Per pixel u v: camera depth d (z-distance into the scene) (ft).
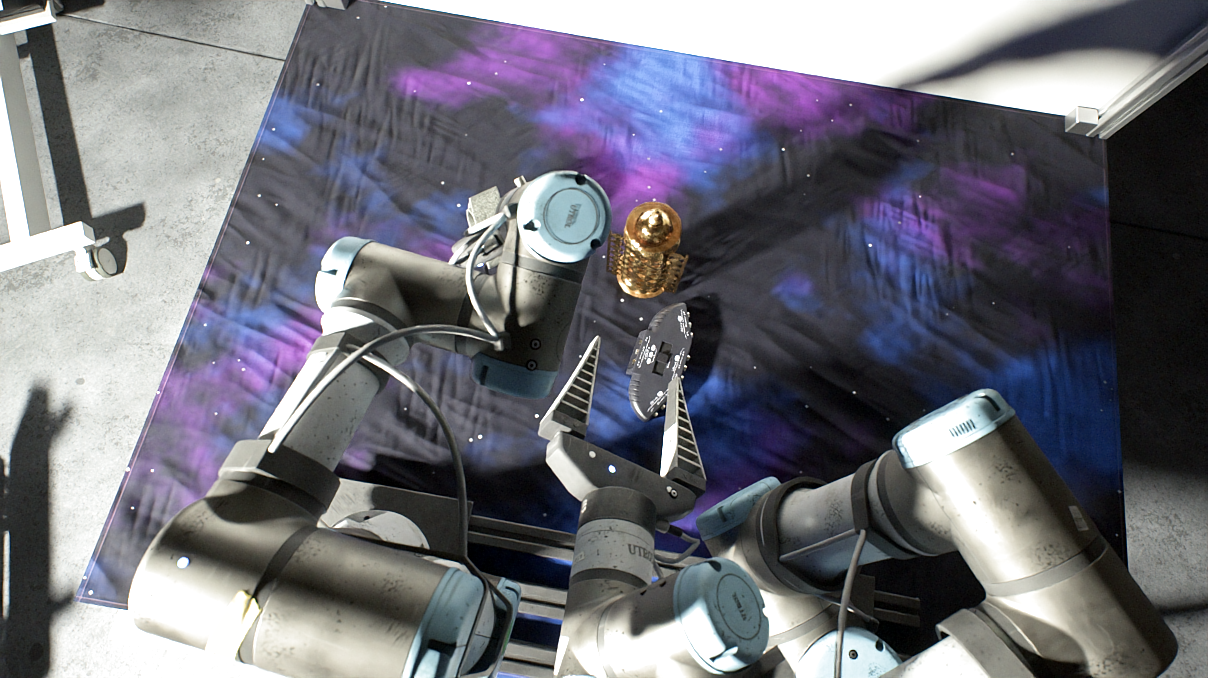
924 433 1.390
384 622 1.146
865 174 3.179
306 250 2.972
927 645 2.581
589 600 1.589
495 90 3.248
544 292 1.556
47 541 5.064
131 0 6.506
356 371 1.469
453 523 2.540
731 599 1.335
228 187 5.964
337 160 3.108
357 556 1.224
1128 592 1.275
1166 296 5.953
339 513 2.538
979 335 2.959
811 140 3.224
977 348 2.941
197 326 2.854
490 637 1.792
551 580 2.604
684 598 1.321
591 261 3.002
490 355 1.571
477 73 3.272
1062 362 2.935
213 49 6.378
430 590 1.193
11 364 5.442
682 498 1.958
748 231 3.071
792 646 1.889
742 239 3.058
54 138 6.046
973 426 1.351
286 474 1.290
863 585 2.524
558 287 1.568
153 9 6.485
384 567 1.215
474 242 1.902
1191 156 6.384
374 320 1.510
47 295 5.620
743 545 1.928
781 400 2.844
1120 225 6.146
